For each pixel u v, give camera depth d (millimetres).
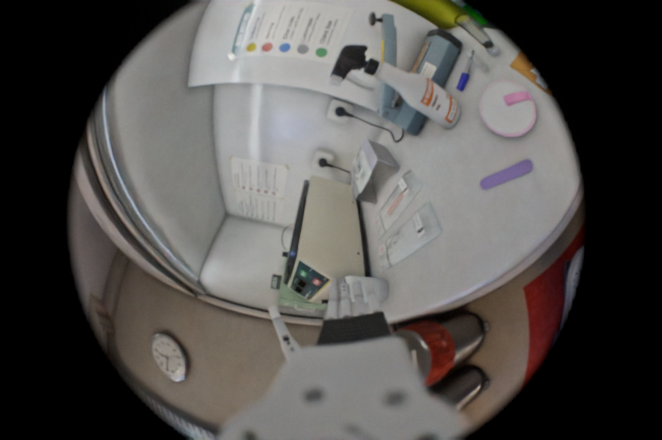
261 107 482
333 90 327
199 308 587
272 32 179
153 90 122
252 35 175
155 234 319
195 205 563
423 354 421
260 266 828
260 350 574
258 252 876
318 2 105
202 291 569
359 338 121
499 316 436
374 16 113
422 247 269
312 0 98
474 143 164
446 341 433
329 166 632
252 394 385
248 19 123
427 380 332
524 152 73
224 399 298
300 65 270
